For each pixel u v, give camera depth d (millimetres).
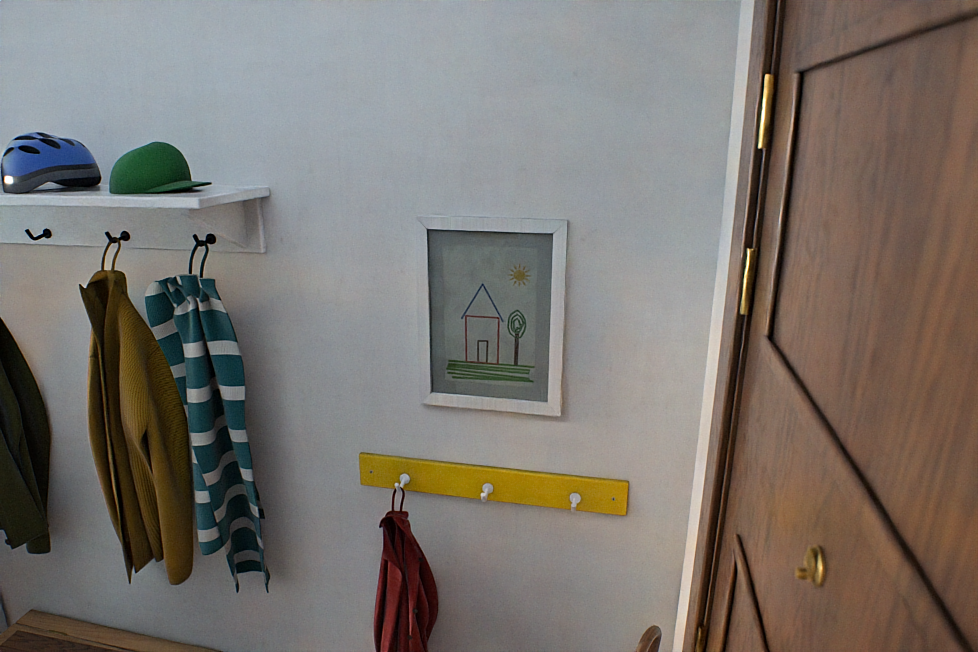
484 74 1193
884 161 447
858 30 487
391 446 1457
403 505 1495
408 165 1270
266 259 1390
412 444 1444
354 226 1328
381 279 1349
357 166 1291
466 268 1293
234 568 1554
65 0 1317
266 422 1509
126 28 1307
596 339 1291
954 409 332
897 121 427
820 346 571
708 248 1199
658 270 1229
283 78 1271
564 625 1500
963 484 317
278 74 1271
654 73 1134
